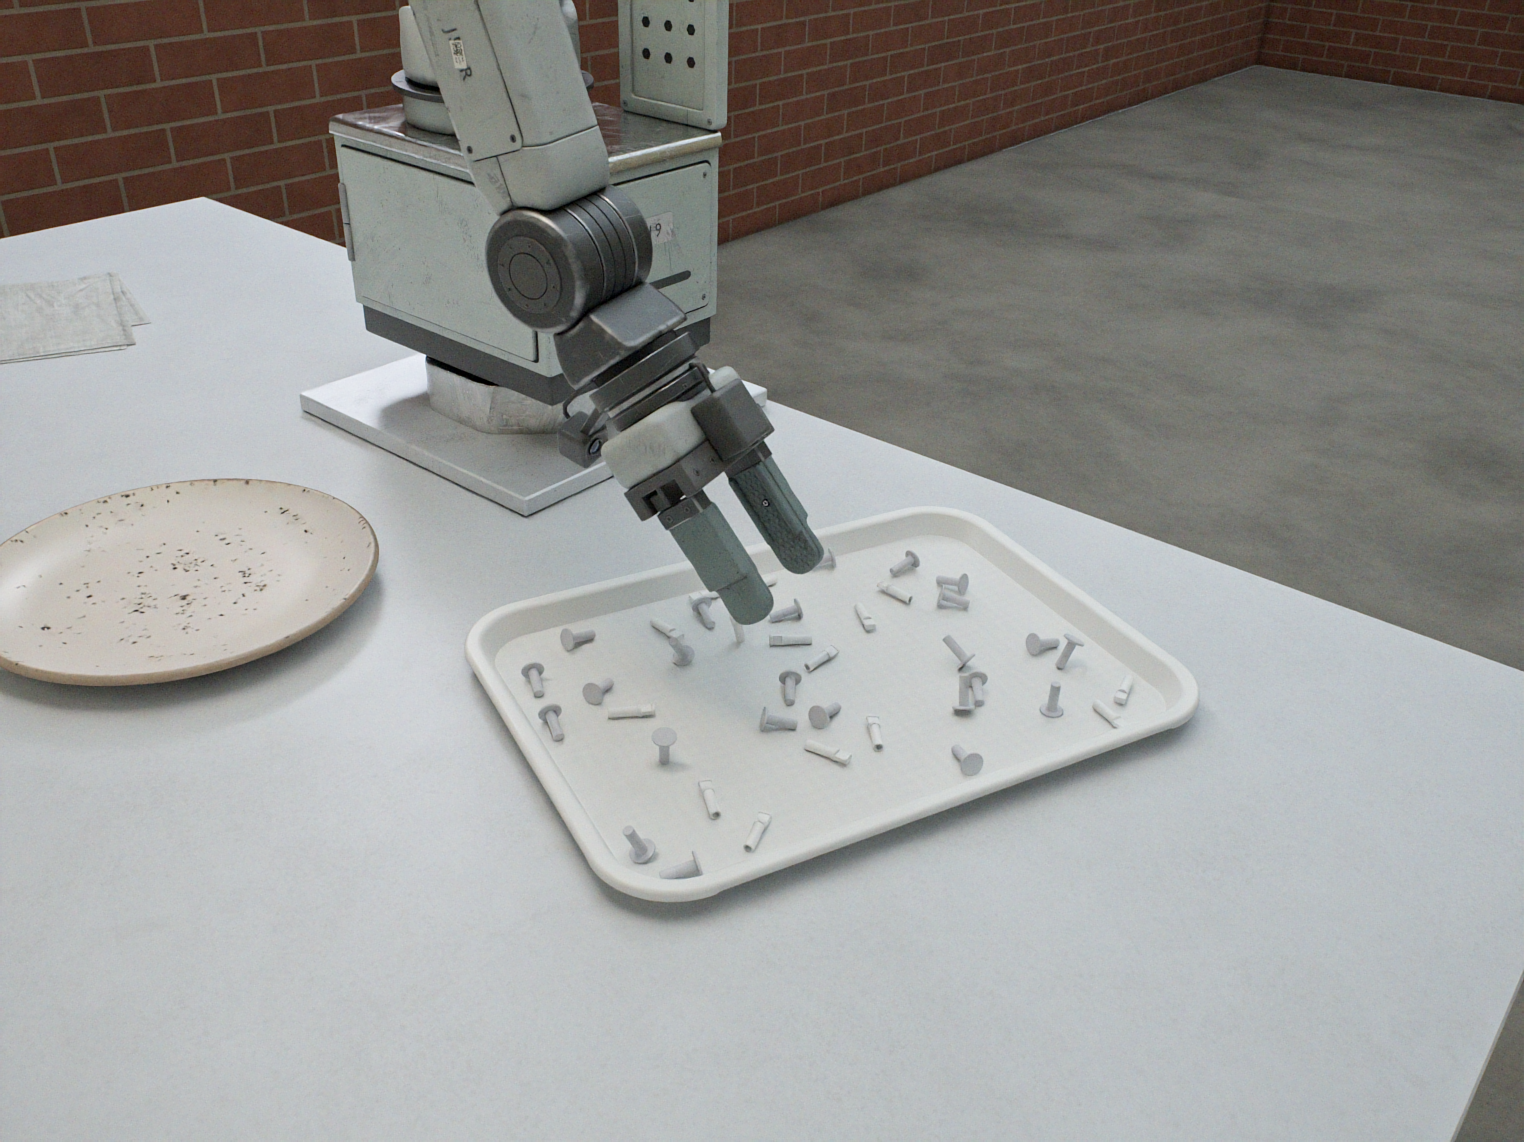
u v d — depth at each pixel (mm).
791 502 814
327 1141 573
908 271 3824
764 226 4110
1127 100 5834
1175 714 825
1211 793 792
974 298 3644
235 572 949
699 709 841
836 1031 633
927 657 900
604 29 3323
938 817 766
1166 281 3826
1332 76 6687
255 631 886
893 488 1117
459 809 757
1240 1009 653
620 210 755
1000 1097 604
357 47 2803
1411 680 901
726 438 753
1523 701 884
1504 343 3484
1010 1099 603
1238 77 6587
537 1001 642
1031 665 896
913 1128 589
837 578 984
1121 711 855
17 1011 626
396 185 1073
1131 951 683
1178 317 3570
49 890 693
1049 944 685
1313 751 830
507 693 820
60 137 2398
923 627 932
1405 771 816
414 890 702
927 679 878
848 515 1074
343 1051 613
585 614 925
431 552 1001
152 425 1172
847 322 3451
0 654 828
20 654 841
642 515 766
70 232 1627
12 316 1371
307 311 1425
